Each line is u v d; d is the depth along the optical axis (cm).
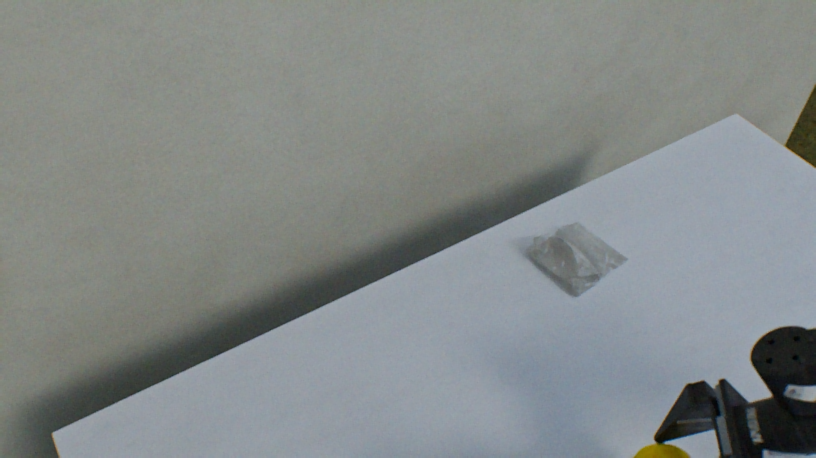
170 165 112.9
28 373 125.6
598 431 98.8
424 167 143.9
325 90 118.9
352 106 124.1
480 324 110.1
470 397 102.1
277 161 123.5
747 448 75.9
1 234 105.7
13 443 134.8
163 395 102.2
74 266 116.0
